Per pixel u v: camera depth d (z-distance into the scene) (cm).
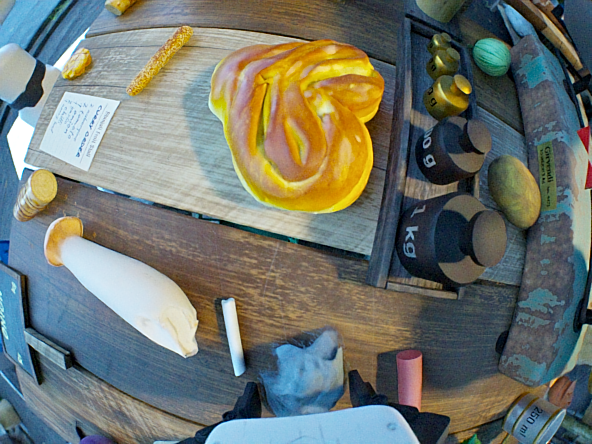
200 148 18.2
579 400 98.5
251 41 19.5
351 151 13.9
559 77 14.0
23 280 15.2
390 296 17.9
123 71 18.5
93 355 15.7
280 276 17.6
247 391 14.5
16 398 70.1
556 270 12.8
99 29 19.0
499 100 20.8
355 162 14.2
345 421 8.9
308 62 14.9
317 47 15.2
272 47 14.9
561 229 13.0
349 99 14.7
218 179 18.0
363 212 18.4
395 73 19.9
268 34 19.6
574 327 10.8
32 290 15.7
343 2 20.6
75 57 16.7
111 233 17.1
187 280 17.2
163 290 13.9
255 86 14.1
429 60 18.1
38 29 97.1
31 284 15.7
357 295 17.8
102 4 108.3
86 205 17.1
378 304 17.8
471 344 17.8
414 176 17.7
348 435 7.8
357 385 13.9
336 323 17.5
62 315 15.8
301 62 14.7
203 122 18.4
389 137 19.1
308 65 14.8
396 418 8.3
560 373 10.6
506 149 20.1
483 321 18.1
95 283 12.7
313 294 17.6
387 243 15.8
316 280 17.7
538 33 25.6
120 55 18.7
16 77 19.2
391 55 20.2
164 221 17.5
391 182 17.0
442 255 12.3
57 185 16.1
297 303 17.5
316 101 14.1
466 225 12.1
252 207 18.0
